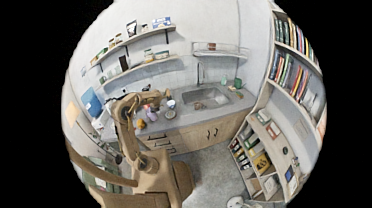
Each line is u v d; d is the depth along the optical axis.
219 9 0.436
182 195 0.346
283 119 0.485
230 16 0.505
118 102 0.190
